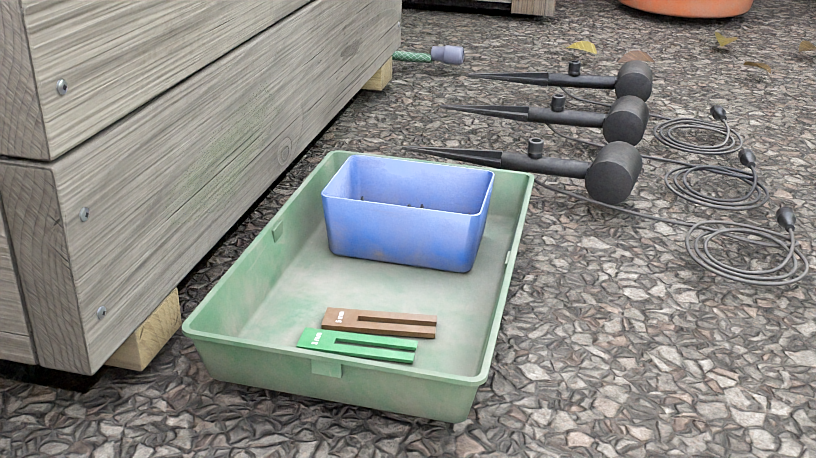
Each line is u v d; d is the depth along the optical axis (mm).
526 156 987
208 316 652
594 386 687
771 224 965
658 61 1575
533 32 1750
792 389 690
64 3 499
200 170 711
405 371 580
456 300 761
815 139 1221
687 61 1580
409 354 675
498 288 774
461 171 860
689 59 1593
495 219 911
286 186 1024
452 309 747
